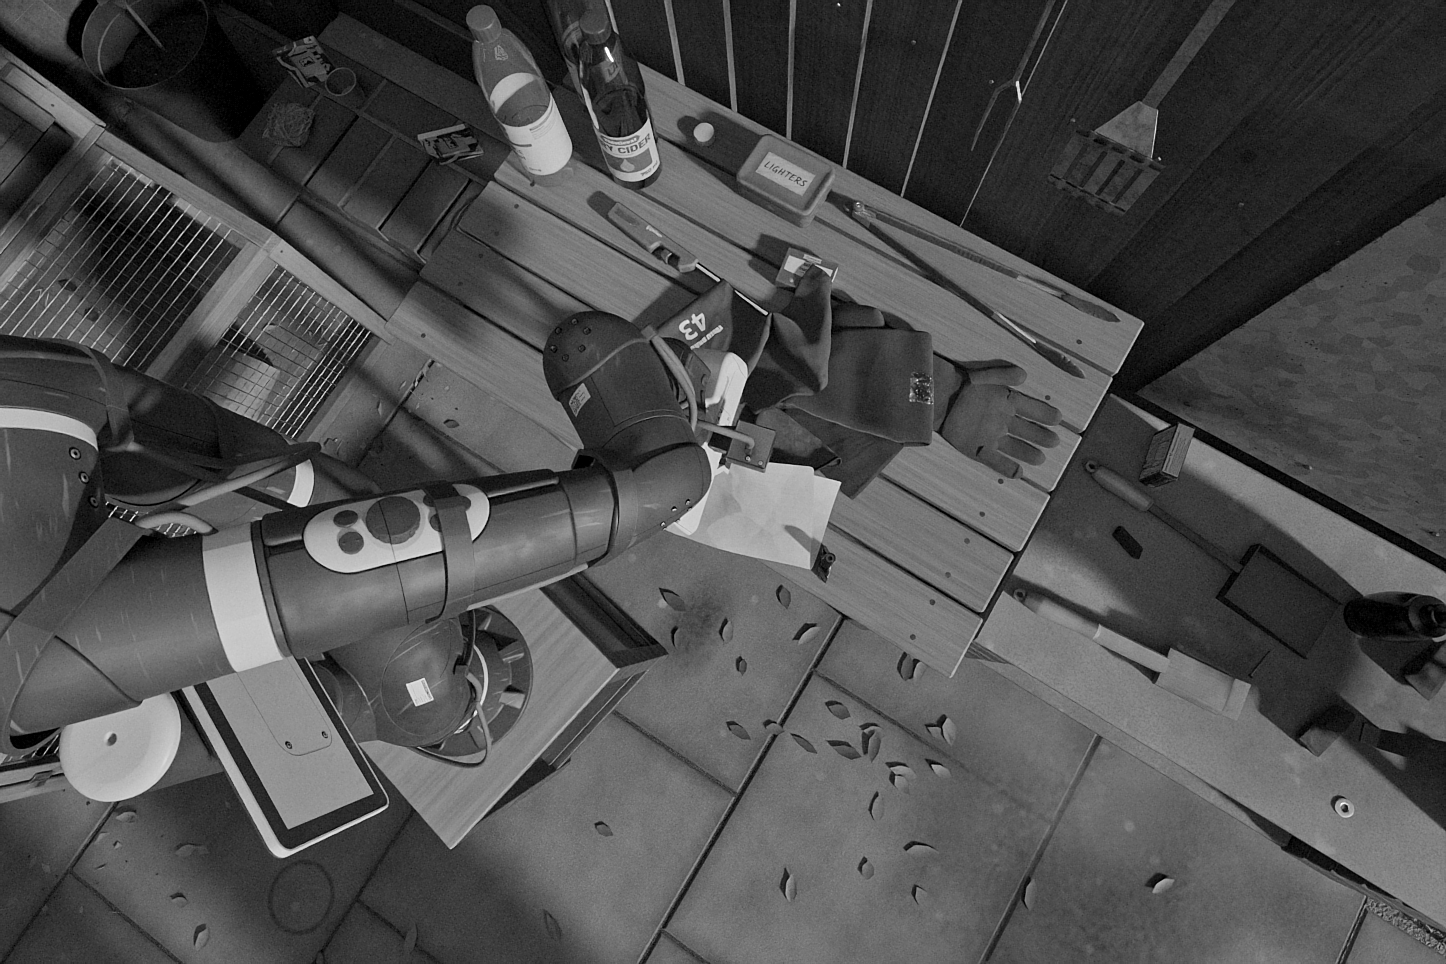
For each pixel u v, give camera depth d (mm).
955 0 787
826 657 1673
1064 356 1005
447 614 520
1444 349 802
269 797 580
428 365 1873
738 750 1643
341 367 1882
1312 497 1263
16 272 1433
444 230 1765
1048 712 1624
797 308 1062
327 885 1633
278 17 1982
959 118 944
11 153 1365
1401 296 774
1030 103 866
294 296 1930
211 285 1952
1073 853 1565
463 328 1093
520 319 1091
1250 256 883
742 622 1699
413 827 1647
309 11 1851
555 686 1113
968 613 972
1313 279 817
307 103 1858
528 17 1416
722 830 1611
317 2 1844
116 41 1879
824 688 1659
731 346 1057
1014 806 1589
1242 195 808
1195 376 1089
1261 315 908
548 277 1104
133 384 534
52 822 1693
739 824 1612
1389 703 1132
